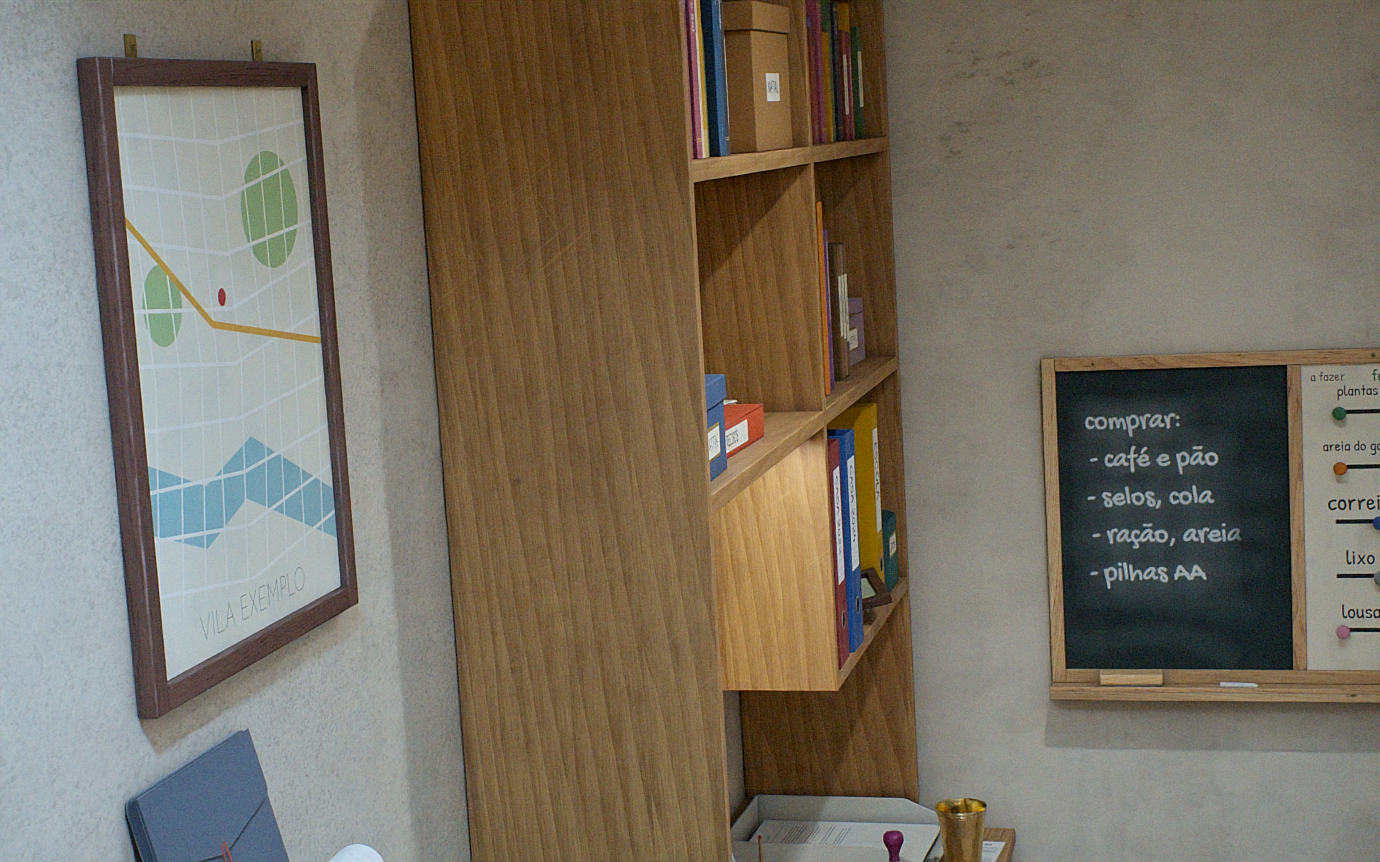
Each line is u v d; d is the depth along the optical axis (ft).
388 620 7.548
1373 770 11.846
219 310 6.287
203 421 6.176
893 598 11.770
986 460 12.140
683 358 7.774
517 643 8.091
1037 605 12.183
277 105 6.694
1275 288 11.618
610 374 7.852
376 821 7.406
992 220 11.944
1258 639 11.875
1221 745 12.035
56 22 5.535
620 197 7.749
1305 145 11.477
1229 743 12.022
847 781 12.471
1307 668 11.831
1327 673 11.783
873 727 12.387
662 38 7.629
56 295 5.505
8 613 5.260
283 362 6.693
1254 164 11.556
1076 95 11.737
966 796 12.442
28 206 5.388
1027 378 12.018
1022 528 12.143
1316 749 11.908
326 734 7.028
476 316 7.949
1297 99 11.455
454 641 8.161
